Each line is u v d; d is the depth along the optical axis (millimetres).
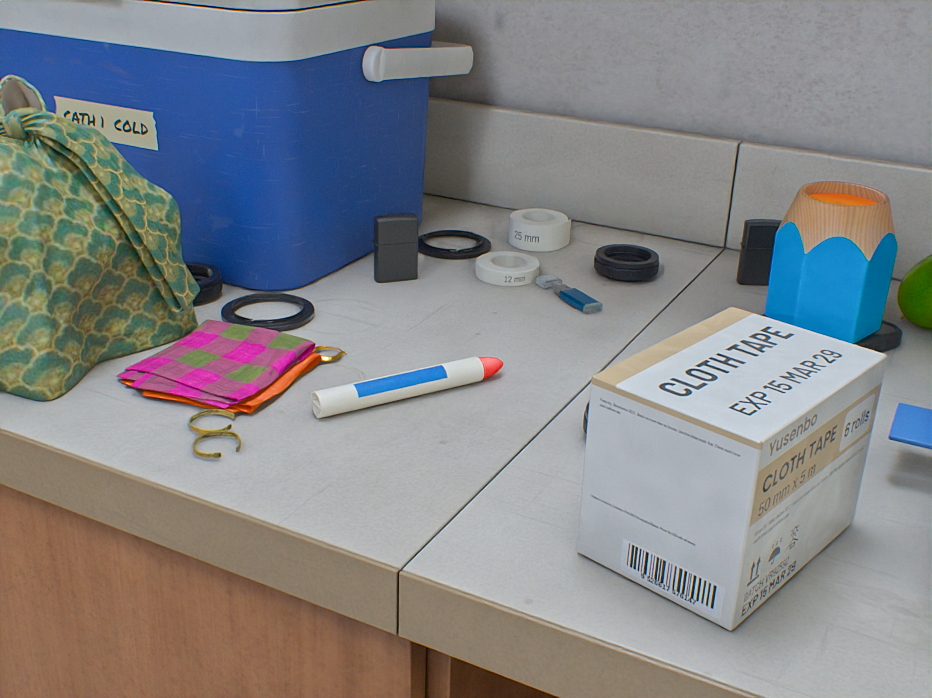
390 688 596
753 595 504
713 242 1011
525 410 696
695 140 985
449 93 1110
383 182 952
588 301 856
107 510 627
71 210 691
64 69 877
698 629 500
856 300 765
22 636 756
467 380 720
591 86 1036
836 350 547
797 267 772
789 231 778
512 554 550
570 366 760
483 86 1090
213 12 785
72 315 697
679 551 504
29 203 664
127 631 695
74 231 688
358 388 682
